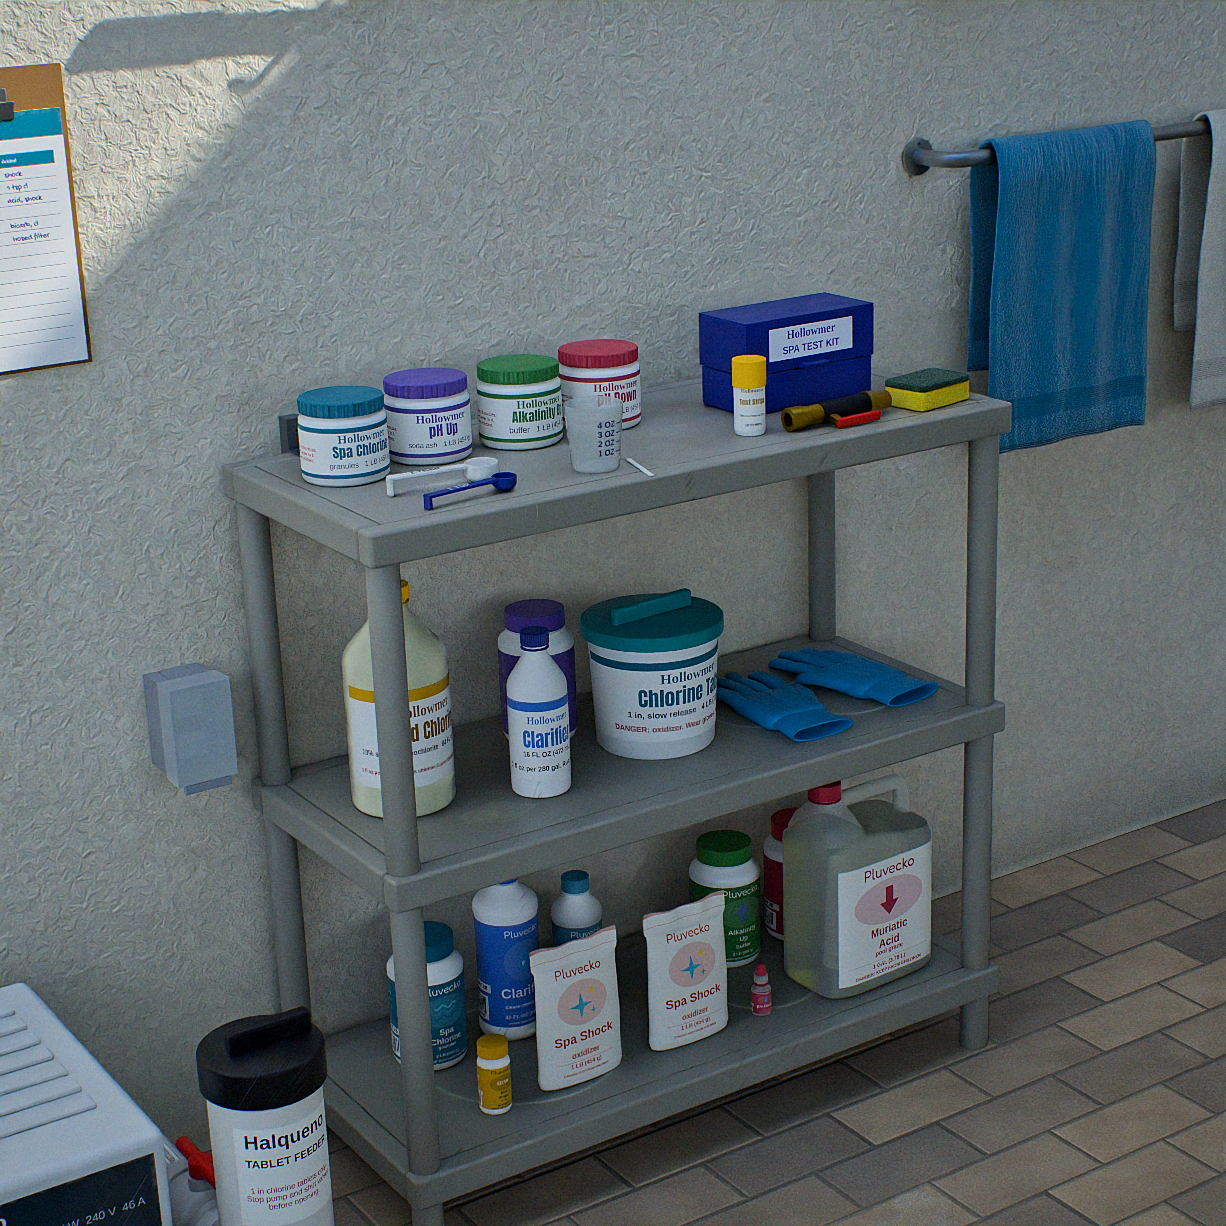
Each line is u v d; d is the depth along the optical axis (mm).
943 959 3125
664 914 2871
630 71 2897
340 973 2997
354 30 2677
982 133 3240
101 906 2781
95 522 2653
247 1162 2265
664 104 2937
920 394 2812
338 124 2696
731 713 2980
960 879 3595
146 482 2675
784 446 2682
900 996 3028
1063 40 3280
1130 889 3583
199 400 2686
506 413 2695
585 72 2862
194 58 2579
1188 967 3331
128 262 2597
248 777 2848
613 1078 2854
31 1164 2188
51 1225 2196
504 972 2913
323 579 2837
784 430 2758
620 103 2901
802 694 2979
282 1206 2282
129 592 2698
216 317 2672
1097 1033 3158
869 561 3325
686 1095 2841
